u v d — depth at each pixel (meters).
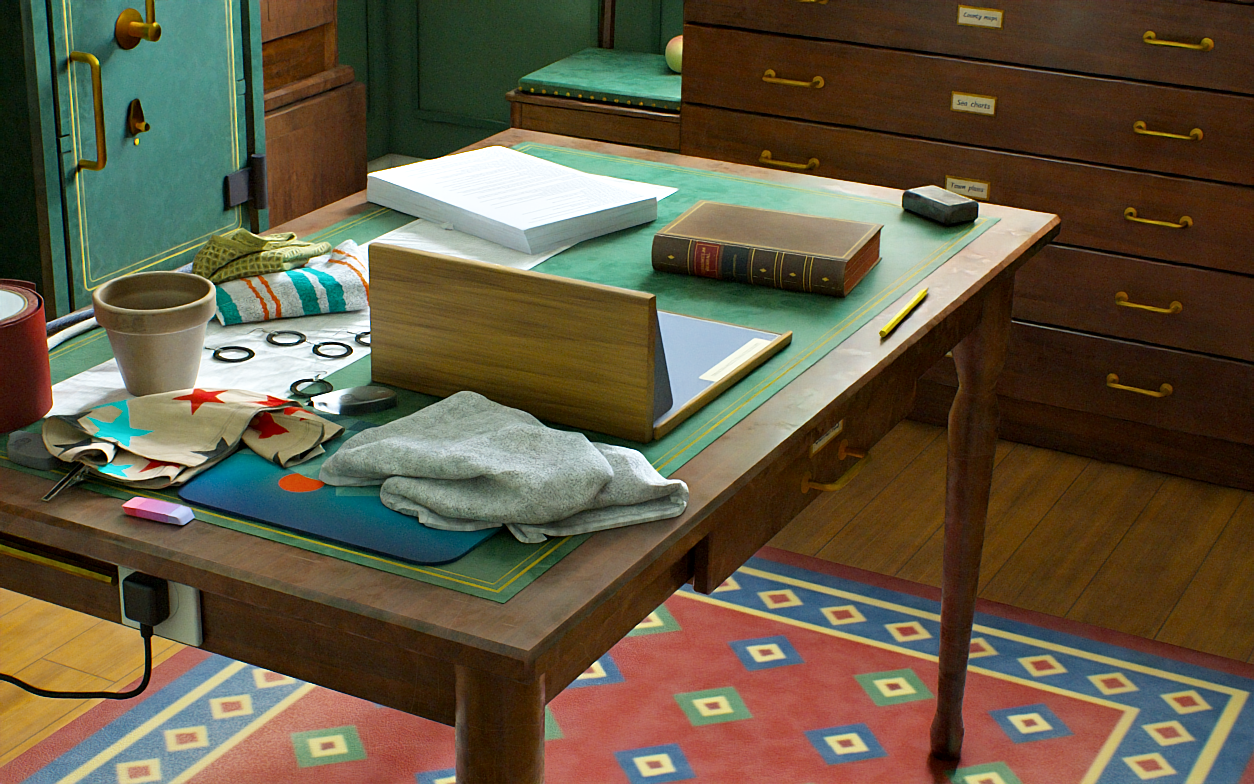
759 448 1.923
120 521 1.756
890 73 3.731
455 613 1.616
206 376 2.059
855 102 3.780
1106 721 2.958
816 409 2.013
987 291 2.402
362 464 1.796
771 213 2.460
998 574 3.389
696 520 1.787
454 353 1.996
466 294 1.968
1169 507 3.640
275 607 1.665
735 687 3.029
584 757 2.847
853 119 3.792
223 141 3.807
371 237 2.485
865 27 3.726
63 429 1.891
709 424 1.972
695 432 1.953
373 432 1.861
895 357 2.162
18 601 3.242
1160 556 3.461
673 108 4.365
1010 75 3.626
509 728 1.647
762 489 2.008
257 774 2.792
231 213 3.867
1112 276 3.652
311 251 2.290
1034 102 3.621
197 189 3.767
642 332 1.888
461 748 1.671
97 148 3.449
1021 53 3.605
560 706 2.971
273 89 4.479
